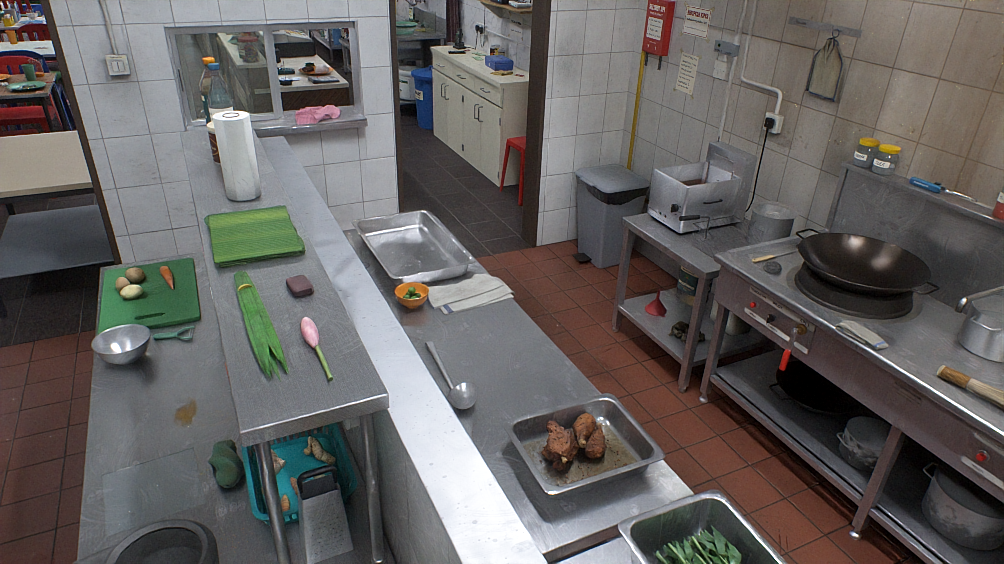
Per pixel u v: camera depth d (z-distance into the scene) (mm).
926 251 2674
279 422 1064
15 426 2917
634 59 4257
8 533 2434
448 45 6991
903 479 2570
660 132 4160
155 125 3260
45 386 3155
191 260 2471
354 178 3828
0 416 2967
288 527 1461
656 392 3274
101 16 2970
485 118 5558
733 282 2829
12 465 2720
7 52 5664
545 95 4111
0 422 2934
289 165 2245
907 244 2741
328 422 1106
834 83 2964
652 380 3358
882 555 2481
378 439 1336
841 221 3002
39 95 4826
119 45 3048
